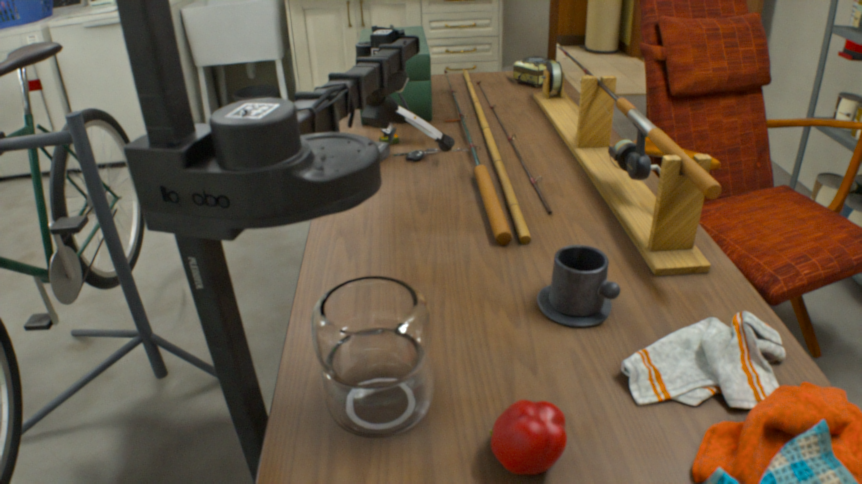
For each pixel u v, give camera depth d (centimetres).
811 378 75.0
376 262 104.5
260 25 318.6
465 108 173.2
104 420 171.3
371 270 102.4
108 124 206.1
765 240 151.5
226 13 313.2
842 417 62.1
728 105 176.9
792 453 60.3
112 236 155.1
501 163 134.0
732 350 75.7
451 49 333.3
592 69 477.7
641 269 99.3
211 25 316.3
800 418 62.8
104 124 203.4
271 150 53.9
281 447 70.3
